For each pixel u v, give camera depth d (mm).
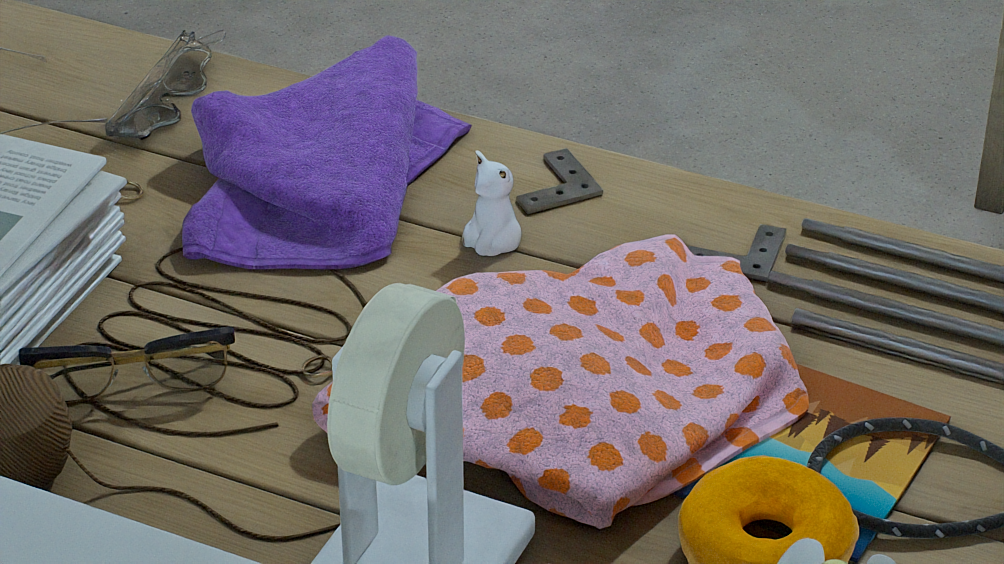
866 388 1489
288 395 1489
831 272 1596
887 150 3132
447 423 1251
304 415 1473
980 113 3207
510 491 1416
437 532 1281
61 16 1872
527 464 1380
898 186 3064
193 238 1600
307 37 3367
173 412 1475
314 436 1457
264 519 1395
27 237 1495
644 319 1507
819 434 1453
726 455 1429
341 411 1210
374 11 3427
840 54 3332
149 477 1426
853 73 3290
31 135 1732
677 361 1491
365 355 1206
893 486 1414
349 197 1615
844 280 1589
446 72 3290
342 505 1300
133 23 3398
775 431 1452
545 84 3265
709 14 3422
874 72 3292
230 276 1591
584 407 1404
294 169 1634
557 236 1630
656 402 1427
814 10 3432
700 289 1554
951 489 1418
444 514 1283
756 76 3283
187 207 1657
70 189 1539
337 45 3349
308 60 3316
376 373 1202
